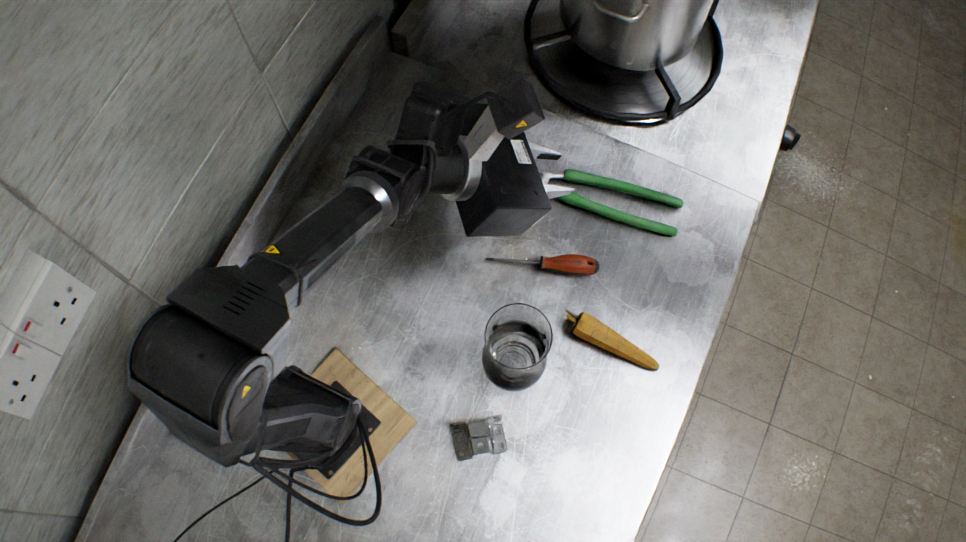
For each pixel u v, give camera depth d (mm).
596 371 883
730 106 1125
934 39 2129
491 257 931
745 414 1712
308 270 510
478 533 817
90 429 773
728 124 1113
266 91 872
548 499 831
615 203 958
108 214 670
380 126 995
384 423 841
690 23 976
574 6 1015
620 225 947
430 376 879
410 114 653
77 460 764
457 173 718
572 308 909
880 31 2128
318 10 901
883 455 1668
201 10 673
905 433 1685
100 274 694
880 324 1786
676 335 898
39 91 509
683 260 932
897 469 1654
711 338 897
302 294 514
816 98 2025
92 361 734
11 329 540
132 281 758
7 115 484
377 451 830
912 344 1766
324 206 573
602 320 904
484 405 868
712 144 1100
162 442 844
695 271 927
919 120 2010
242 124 851
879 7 2166
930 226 1885
